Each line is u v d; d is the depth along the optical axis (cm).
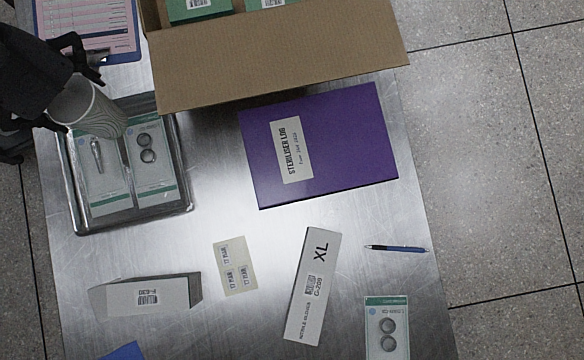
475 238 203.4
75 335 111.6
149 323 111.9
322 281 100.9
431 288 112.8
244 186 115.3
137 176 115.1
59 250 113.6
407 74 210.8
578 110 209.2
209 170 115.7
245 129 115.0
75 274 113.1
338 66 95.5
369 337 111.5
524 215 204.4
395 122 116.9
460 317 200.0
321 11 99.1
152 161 114.0
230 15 99.8
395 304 112.3
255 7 113.1
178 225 114.3
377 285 112.9
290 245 113.8
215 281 112.9
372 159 114.3
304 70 95.5
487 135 208.0
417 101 209.6
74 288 112.7
